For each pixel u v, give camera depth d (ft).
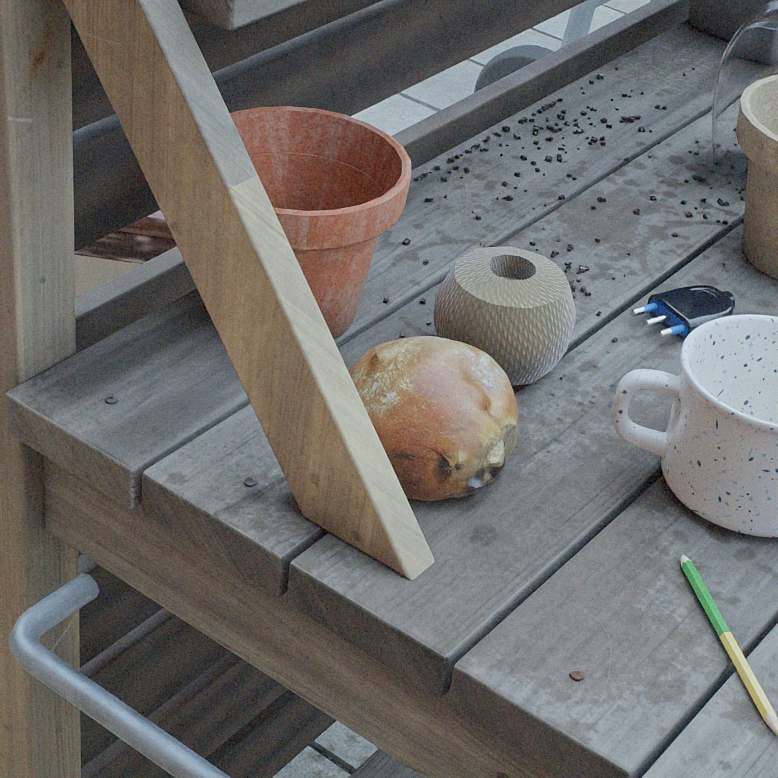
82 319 3.354
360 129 3.267
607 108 4.225
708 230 3.761
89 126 3.189
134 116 2.658
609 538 2.857
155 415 3.016
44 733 3.648
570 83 4.649
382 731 2.912
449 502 2.893
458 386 2.852
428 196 3.768
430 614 2.661
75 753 3.789
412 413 2.823
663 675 2.601
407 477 2.834
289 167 3.330
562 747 2.501
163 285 3.523
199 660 4.347
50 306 3.048
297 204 3.360
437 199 3.761
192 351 3.189
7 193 2.846
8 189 2.840
